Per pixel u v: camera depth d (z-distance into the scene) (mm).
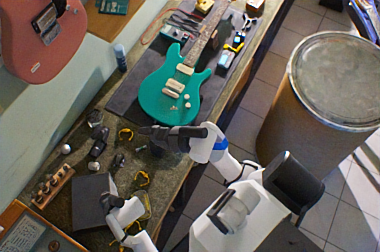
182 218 2297
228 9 2063
